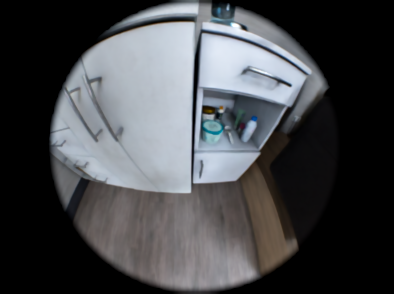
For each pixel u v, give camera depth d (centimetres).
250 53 13.9
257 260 30.4
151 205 60.1
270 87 19.7
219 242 43.8
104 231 36.5
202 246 42.1
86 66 7.2
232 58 15.4
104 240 31.7
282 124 85.7
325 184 11.7
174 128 20.6
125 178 43.1
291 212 21.7
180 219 55.2
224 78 19.3
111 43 6.3
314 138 17.1
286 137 85.9
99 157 28.0
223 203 64.8
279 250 21.4
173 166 32.9
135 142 23.1
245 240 42.9
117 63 9.1
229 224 52.8
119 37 6.1
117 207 53.1
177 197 67.1
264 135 39.1
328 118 11.5
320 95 48.3
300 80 15.6
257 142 44.8
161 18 5.4
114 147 24.1
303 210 16.8
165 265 30.7
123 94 13.4
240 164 51.1
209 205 63.7
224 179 66.8
